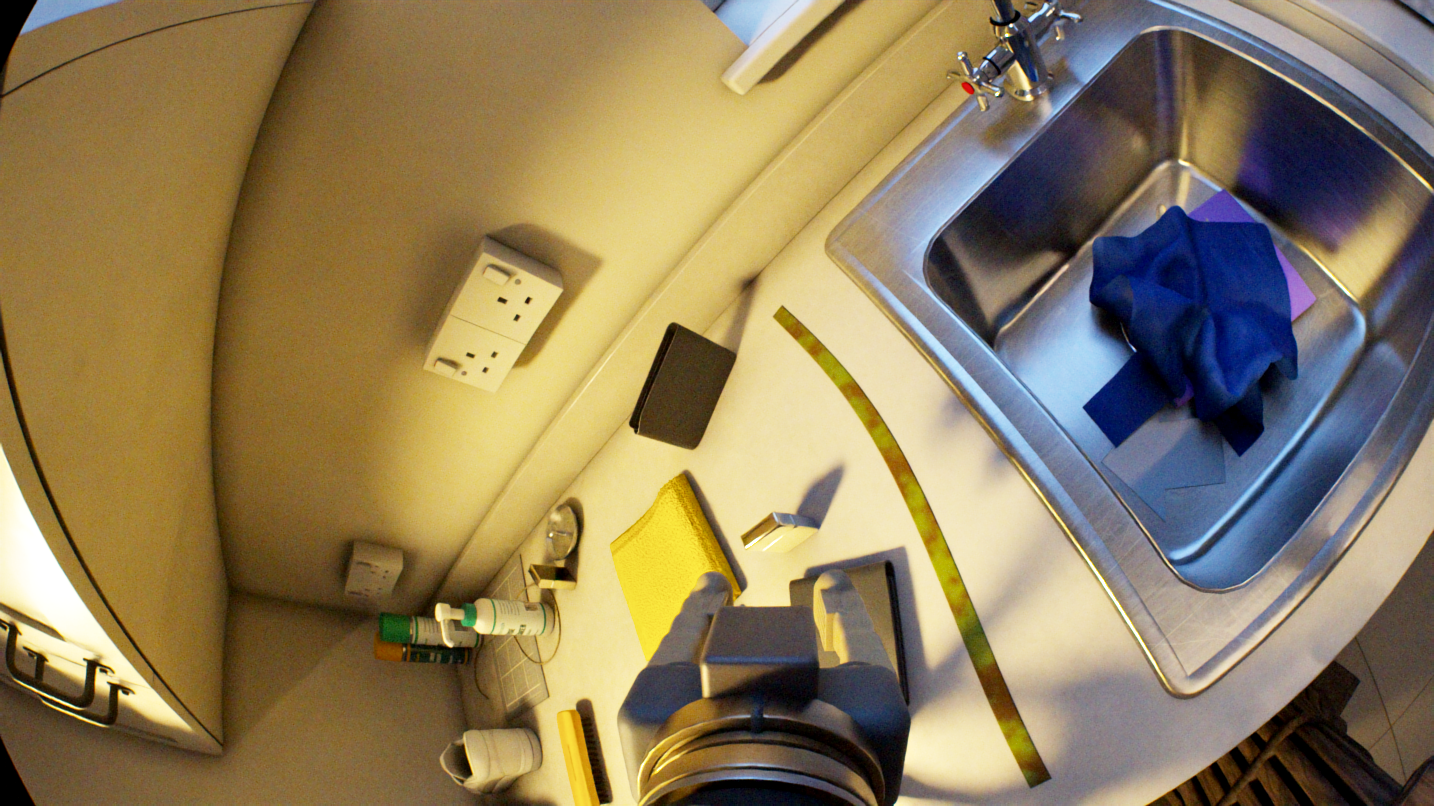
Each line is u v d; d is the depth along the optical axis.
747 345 0.498
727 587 0.240
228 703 0.383
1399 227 0.116
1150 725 0.179
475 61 0.271
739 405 0.481
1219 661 0.162
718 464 0.477
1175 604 0.196
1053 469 0.275
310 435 0.425
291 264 0.299
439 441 0.524
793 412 0.435
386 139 0.279
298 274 0.309
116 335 0.104
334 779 0.454
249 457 0.394
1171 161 0.390
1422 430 0.084
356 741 0.538
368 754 0.538
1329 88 0.129
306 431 0.419
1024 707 0.238
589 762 0.452
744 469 0.453
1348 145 0.136
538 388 0.535
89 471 0.087
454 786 0.613
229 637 0.459
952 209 0.377
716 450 0.484
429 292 0.393
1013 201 0.383
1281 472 0.256
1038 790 0.208
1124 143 0.369
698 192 0.439
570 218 0.407
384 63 0.236
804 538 0.383
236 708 0.391
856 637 0.183
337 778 0.459
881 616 0.307
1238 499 0.294
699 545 0.437
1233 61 0.208
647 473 0.546
